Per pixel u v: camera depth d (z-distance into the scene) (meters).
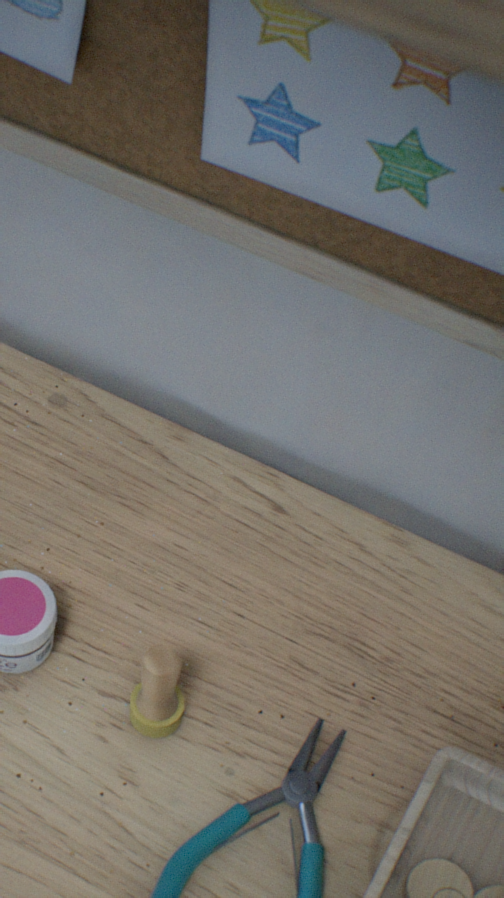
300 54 0.542
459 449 0.681
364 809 0.650
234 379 0.727
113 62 0.594
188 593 0.702
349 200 0.576
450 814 0.643
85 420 0.751
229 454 0.741
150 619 0.696
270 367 0.705
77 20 0.579
